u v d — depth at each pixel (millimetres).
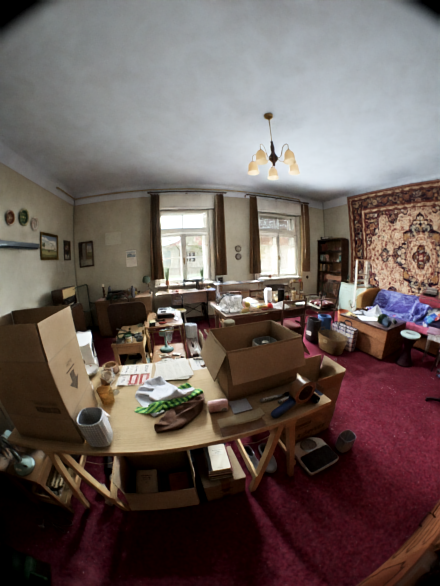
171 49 661
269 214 4735
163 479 952
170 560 376
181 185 3947
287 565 336
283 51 696
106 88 912
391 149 1763
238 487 853
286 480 936
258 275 4891
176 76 999
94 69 623
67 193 2889
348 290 4276
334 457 996
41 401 435
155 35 478
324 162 2757
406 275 3025
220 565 373
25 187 1544
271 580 256
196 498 725
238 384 844
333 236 4987
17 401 397
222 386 914
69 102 877
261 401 818
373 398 1570
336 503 668
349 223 4322
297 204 4763
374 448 996
